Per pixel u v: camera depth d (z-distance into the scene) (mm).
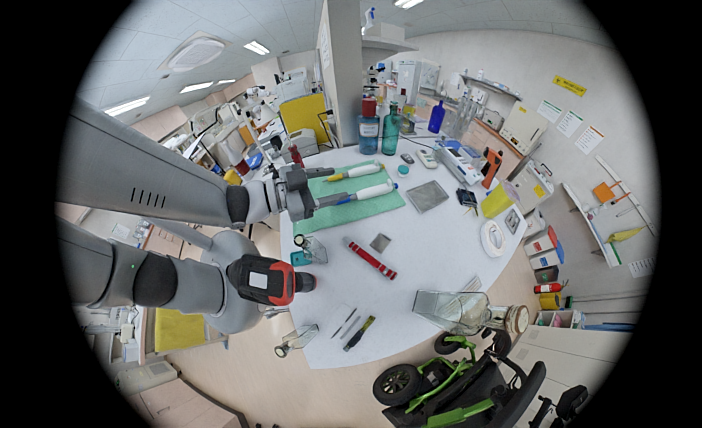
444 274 244
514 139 623
